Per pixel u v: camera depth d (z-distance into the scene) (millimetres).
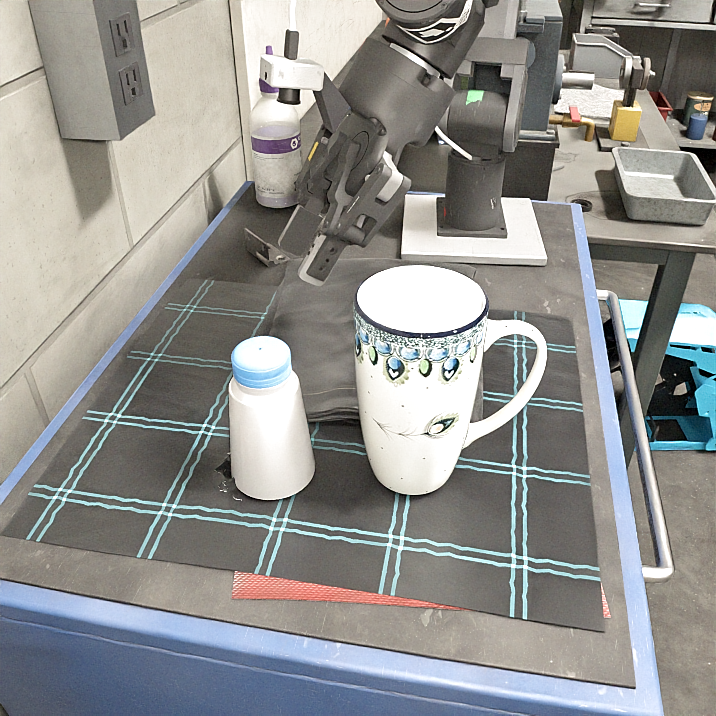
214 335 651
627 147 1164
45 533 464
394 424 435
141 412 564
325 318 657
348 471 508
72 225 608
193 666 423
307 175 556
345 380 567
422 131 482
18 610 426
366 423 456
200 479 502
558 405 565
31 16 519
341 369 584
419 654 394
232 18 908
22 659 468
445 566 440
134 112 584
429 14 397
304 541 457
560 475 502
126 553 450
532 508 477
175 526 468
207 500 485
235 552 450
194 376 601
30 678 485
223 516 474
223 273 749
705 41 3771
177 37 766
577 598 419
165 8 730
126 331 666
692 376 1927
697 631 1461
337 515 474
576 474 503
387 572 437
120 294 707
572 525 465
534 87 977
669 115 3395
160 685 449
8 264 528
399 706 404
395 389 416
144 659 431
